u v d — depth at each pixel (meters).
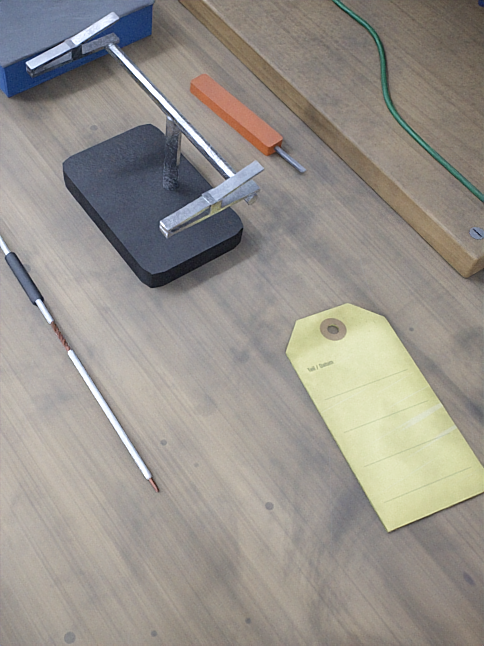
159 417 0.386
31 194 0.453
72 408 0.387
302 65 0.488
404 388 0.398
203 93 0.489
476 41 0.505
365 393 0.395
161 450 0.378
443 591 0.349
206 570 0.350
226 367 0.401
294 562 0.353
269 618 0.341
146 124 0.466
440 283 0.432
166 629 0.337
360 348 0.408
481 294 0.430
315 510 0.366
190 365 0.401
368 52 0.496
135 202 0.437
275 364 0.403
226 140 0.479
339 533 0.361
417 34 0.506
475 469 0.377
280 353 0.407
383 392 0.396
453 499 0.369
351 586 0.349
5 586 0.343
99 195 0.438
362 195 0.461
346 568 0.353
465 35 0.507
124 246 0.422
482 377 0.404
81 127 0.480
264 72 0.497
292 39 0.499
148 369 0.399
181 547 0.355
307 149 0.478
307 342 0.409
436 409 0.392
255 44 0.496
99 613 0.339
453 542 0.361
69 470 0.371
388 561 0.355
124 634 0.335
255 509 0.365
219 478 0.372
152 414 0.387
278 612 0.342
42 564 0.349
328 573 0.352
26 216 0.445
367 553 0.357
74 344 0.405
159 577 0.348
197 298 0.421
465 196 0.440
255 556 0.354
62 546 0.353
